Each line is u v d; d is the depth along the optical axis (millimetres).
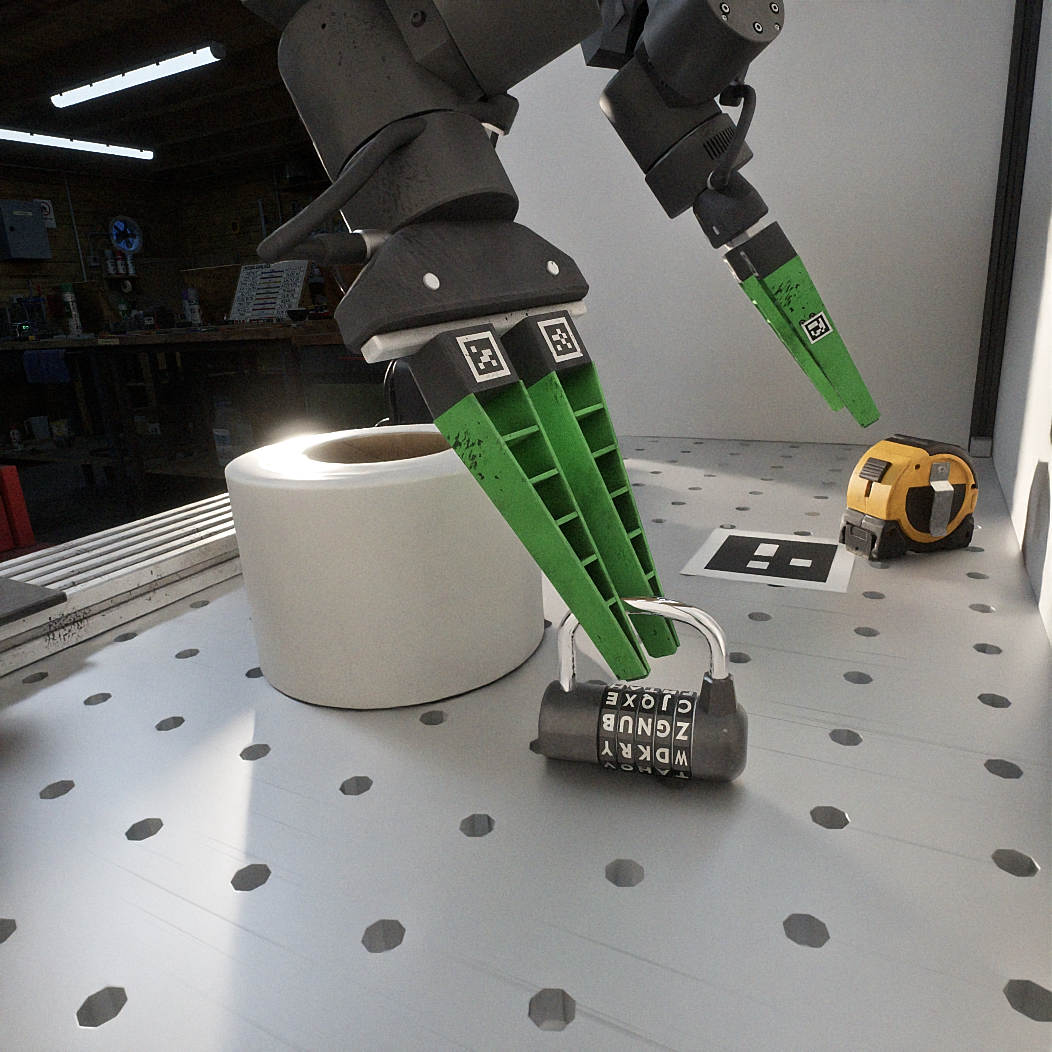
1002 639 365
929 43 686
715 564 486
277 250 215
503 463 243
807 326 422
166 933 217
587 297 916
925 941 200
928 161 714
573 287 285
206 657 395
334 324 2942
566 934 210
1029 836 235
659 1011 185
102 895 233
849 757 281
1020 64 648
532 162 899
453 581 326
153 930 219
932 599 415
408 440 414
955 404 762
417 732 315
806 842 240
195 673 378
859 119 730
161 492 4179
